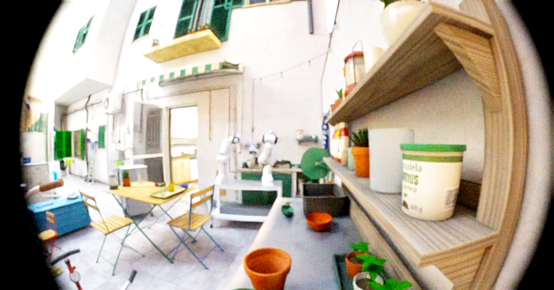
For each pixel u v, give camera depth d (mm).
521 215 98
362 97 472
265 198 2745
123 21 3409
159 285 1049
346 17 971
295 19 3083
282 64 3146
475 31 108
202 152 3376
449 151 158
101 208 2238
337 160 869
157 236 1852
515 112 98
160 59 3300
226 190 3347
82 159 3819
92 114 3866
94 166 3691
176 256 1531
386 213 222
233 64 2975
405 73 271
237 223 2556
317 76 3087
